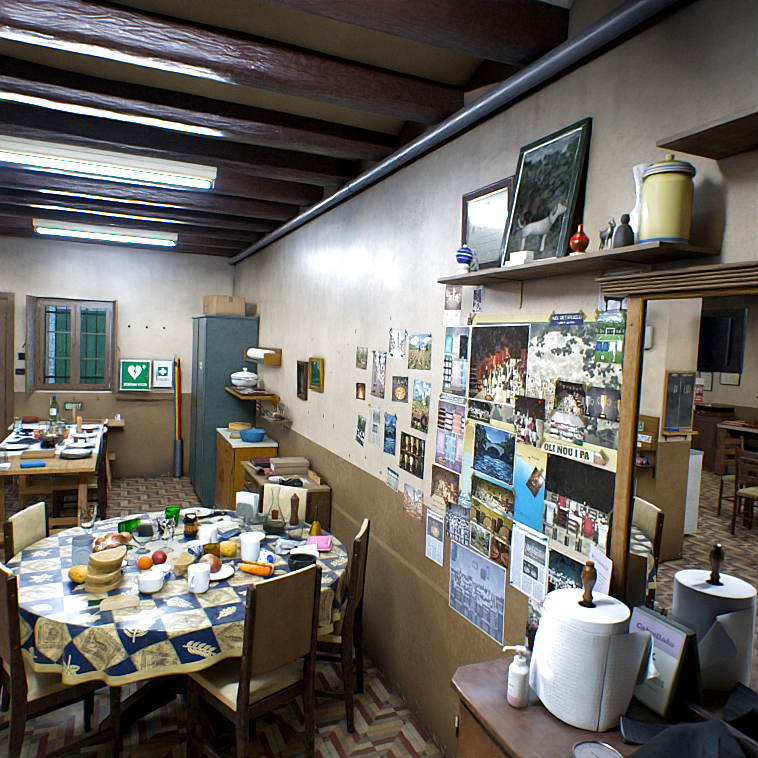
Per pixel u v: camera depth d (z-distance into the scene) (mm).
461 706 1573
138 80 2700
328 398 4220
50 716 2815
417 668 2916
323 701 3027
